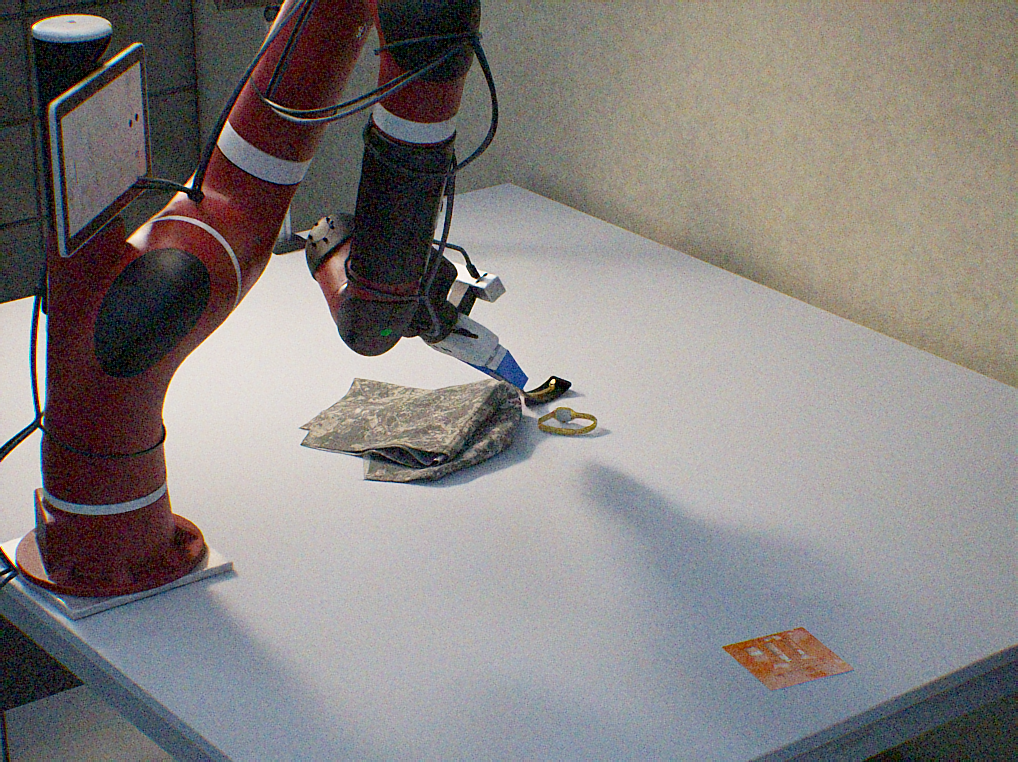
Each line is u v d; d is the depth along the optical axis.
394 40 2.492
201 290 2.593
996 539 2.814
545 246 3.744
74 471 2.650
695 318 3.463
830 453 3.036
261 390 3.228
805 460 3.018
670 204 3.784
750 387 3.231
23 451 3.050
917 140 3.330
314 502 2.912
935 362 3.309
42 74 2.520
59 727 3.691
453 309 2.937
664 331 3.417
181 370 3.292
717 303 3.517
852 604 2.669
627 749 2.394
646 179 3.816
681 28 3.664
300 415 3.151
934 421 3.126
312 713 2.459
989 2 3.167
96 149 2.548
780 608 2.662
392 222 2.614
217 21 4.748
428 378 3.263
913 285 3.403
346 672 2.536
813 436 3.084
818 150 3.491
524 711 2.462
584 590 2.703
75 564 2.690
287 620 2.640
